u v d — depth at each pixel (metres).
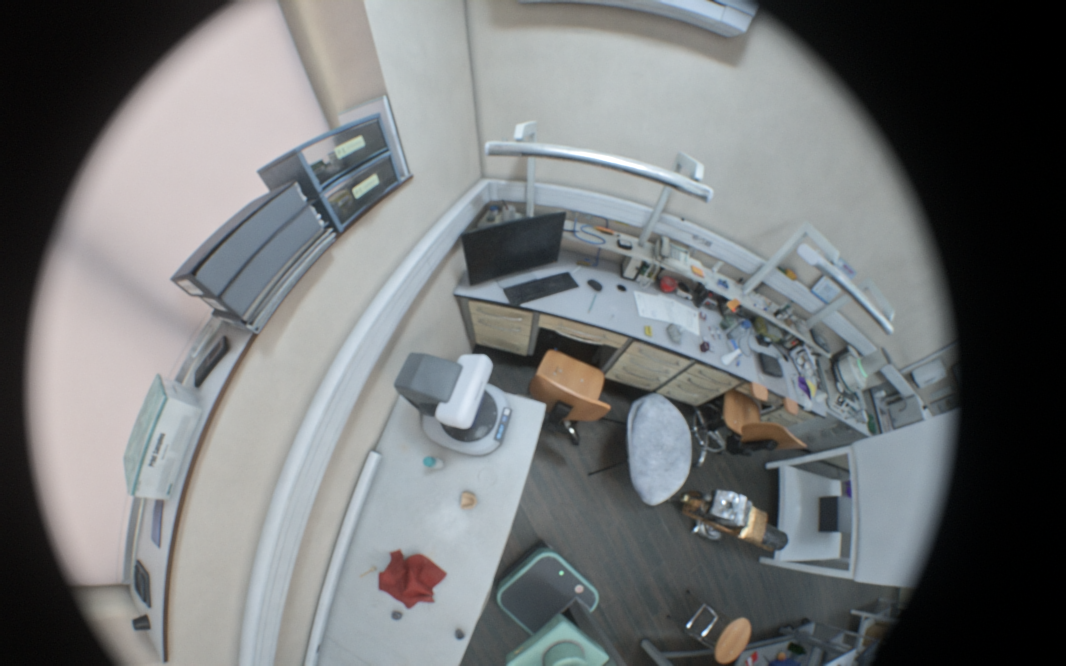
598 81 0.456
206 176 0.193
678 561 1.214
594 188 0.937
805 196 0.358
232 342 0.334
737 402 1.160
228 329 0.356
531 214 1.117
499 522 0.785
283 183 0.308
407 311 0.899
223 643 0.202
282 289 0.354
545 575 1.110
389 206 0.584
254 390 0.375
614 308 1.144
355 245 0.532
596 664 0.500
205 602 0.204
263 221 0.252
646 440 1.327
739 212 0.652
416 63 0.325
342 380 0.590
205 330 0.339
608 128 0.633
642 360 1.236
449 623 0.629
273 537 0.402
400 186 0.571
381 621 0.627
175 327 0.263
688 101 0.373
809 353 0.793
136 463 0.139
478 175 1.019
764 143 0.324
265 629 0.316
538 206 1.152
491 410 0.879
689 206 0.784
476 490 0.838
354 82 0.293
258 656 0.260
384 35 0.192
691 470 1.482
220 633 0.208
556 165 0.891
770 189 0.461
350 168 0.375
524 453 0.883
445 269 1.085
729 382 1.036
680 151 0.579
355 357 0.618
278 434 0.457
